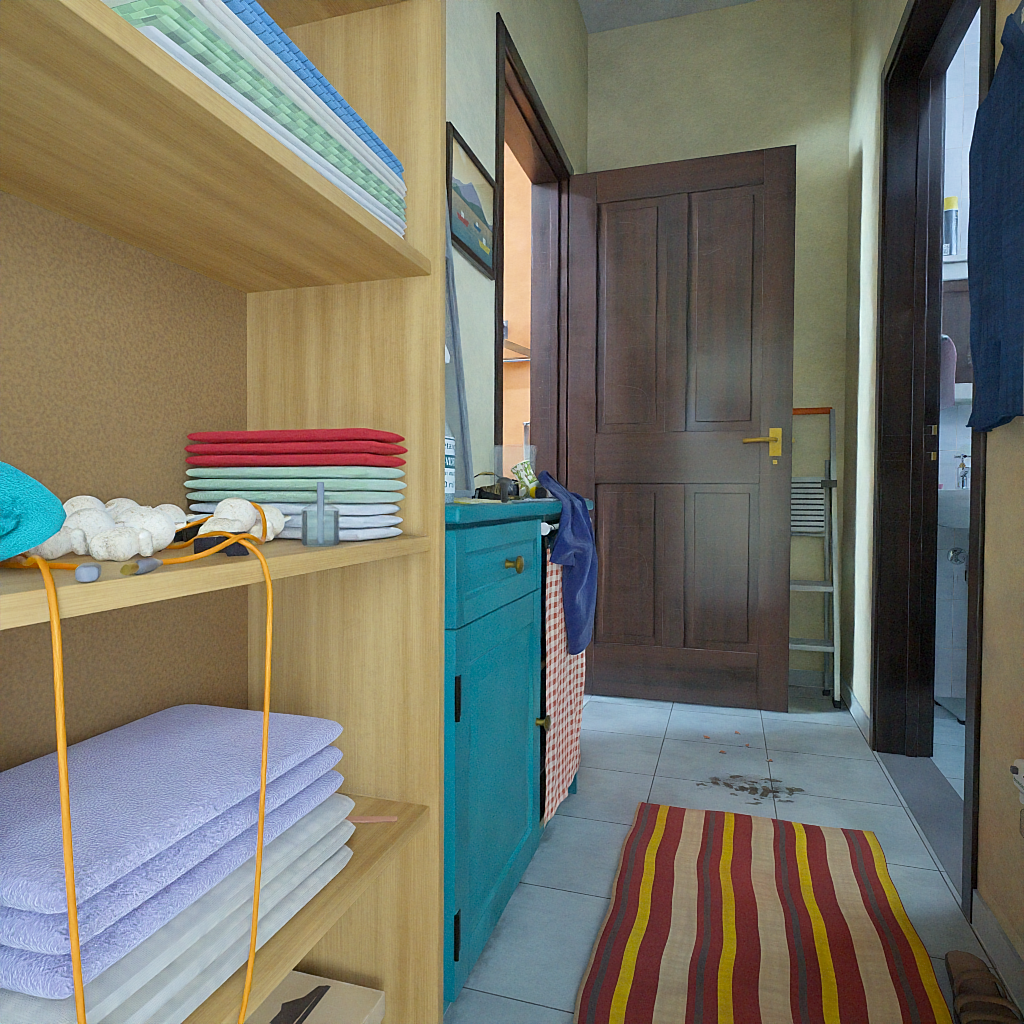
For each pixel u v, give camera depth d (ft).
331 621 2.933
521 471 5.654
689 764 6.815
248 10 1.681
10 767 2.051
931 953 4.018
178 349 2.656
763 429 8.381
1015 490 3.787
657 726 7.927
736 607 8.534
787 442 8.303
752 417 8.447
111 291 2.365
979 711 4.251
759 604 8.438
